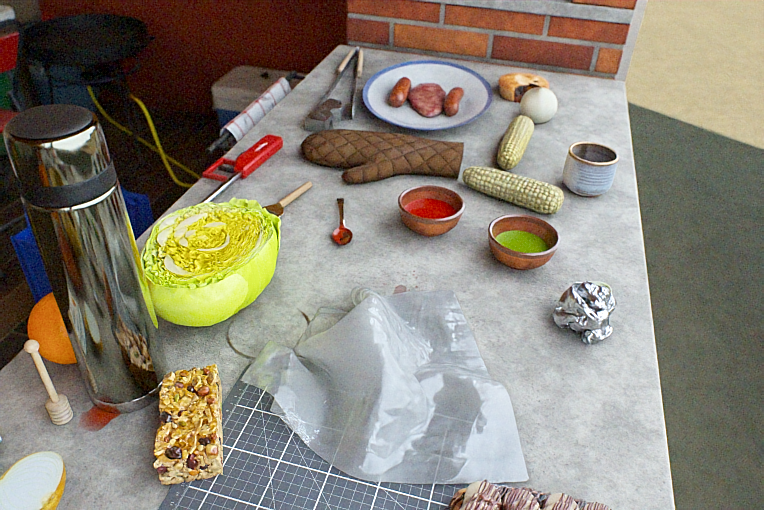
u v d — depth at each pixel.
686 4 5.585
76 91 3.135
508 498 0.540
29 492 0.528
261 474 0.592
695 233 2.590
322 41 2.914
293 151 1.127
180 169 2.855
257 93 2.778
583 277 0.859
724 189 2.898
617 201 1.027
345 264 0.863
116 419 0.640
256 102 1.333
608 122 1.280
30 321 0.657
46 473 0.543
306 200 0.994
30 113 0.493
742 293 2.280
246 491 0.577
